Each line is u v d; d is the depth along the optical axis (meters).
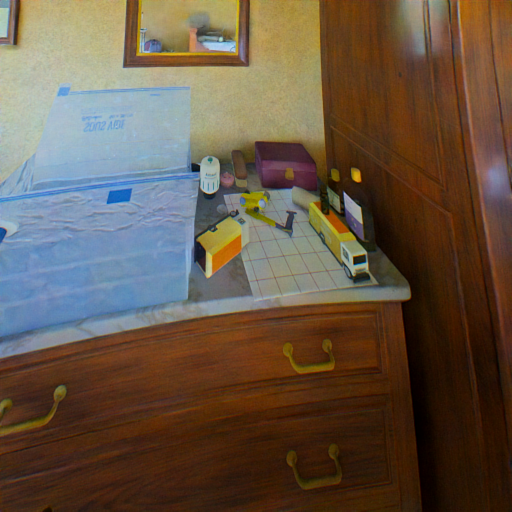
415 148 0.726
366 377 0.633
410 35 0.734
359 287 0.631
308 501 0.600
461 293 0.639
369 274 0.661
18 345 0.533
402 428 0.635
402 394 0.641
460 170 0.627
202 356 0.589
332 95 1.069
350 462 0.616
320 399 0.616
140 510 0.559
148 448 0.564
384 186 0.829
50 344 0.539
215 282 0.618
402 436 0.634
